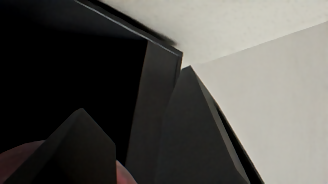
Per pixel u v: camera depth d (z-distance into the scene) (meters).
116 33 0.513
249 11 0.487
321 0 0.464
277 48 1.157
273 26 0.503
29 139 0.634
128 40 0.521
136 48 0.532
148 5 0.494
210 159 0.080
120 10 0.504
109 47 0.536
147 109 0.502
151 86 0.510
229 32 0.518
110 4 0.498
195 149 0.084
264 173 1.071
